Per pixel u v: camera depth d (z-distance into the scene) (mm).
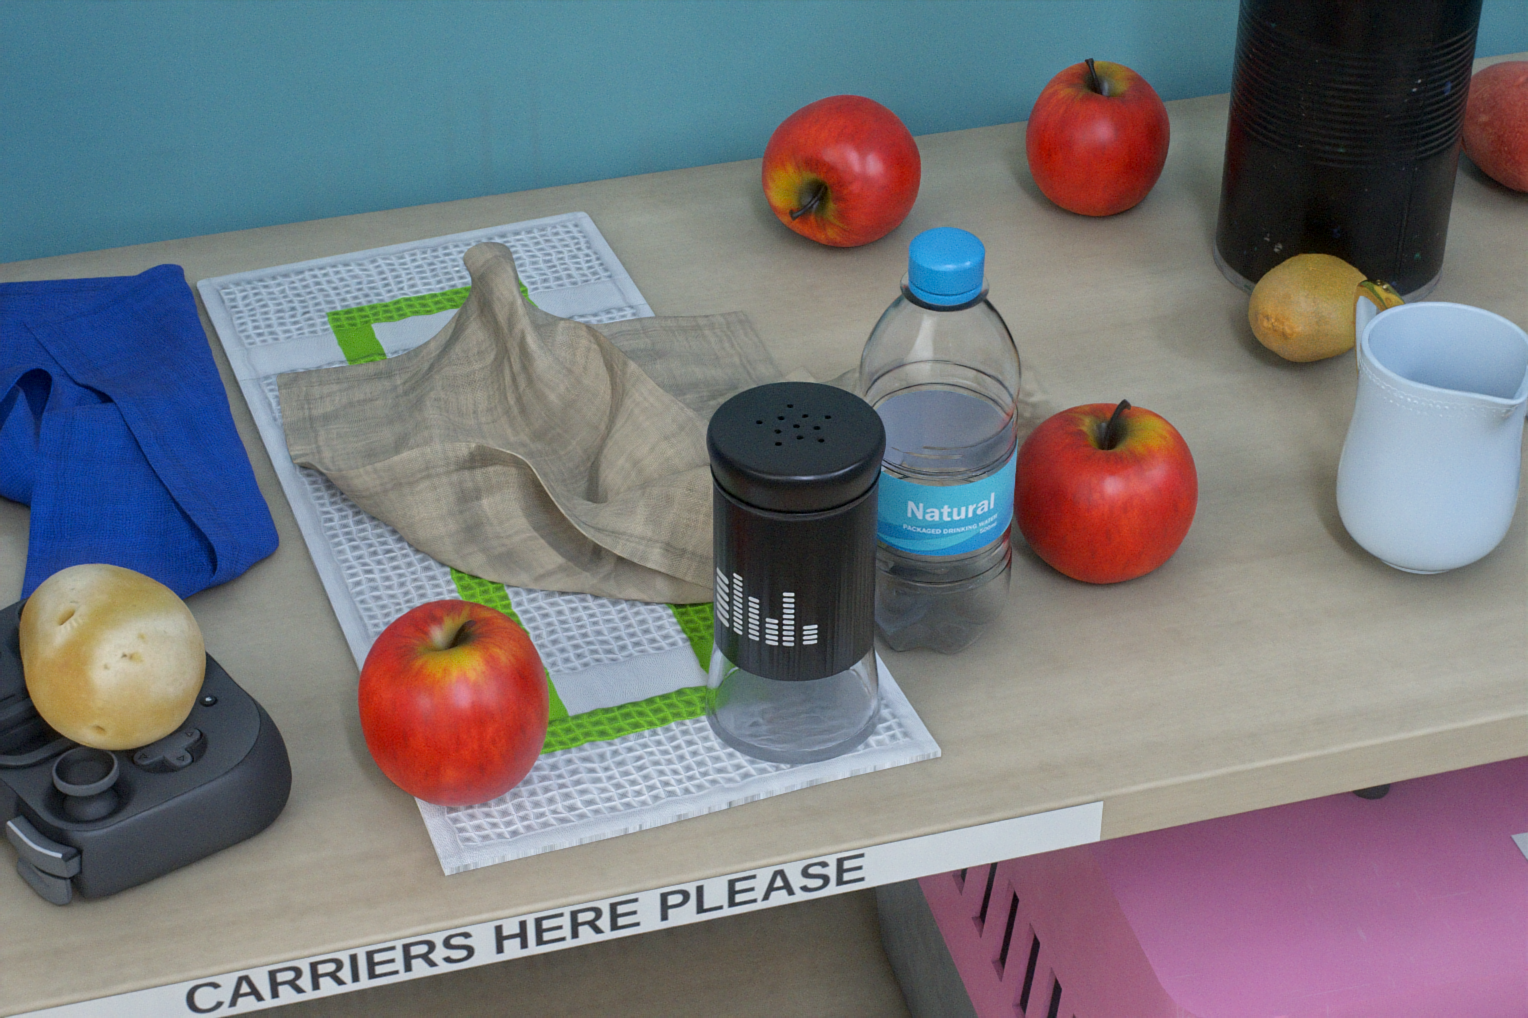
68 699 960
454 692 980
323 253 1326
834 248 1331
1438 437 1084
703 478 1124
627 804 1019
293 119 1335
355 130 1347
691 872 996
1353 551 1146
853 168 1289
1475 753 1072
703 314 1285
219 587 1124
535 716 997
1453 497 1097
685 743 1046
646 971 1613
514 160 1379
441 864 997
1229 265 1307
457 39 1337
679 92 1384
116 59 1295
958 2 1400
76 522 1145
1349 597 1122
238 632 1101
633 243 1334
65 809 977
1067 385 1241
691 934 1637
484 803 1019
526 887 990
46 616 979
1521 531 1157
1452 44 1224
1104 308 1291
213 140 1330
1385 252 1269
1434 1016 1203
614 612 1107
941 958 1464
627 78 1372
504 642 996
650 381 1149
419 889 988
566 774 1032
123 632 967
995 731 1057
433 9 1325
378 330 1267
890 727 1053
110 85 1301
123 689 960
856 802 1025
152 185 1334
